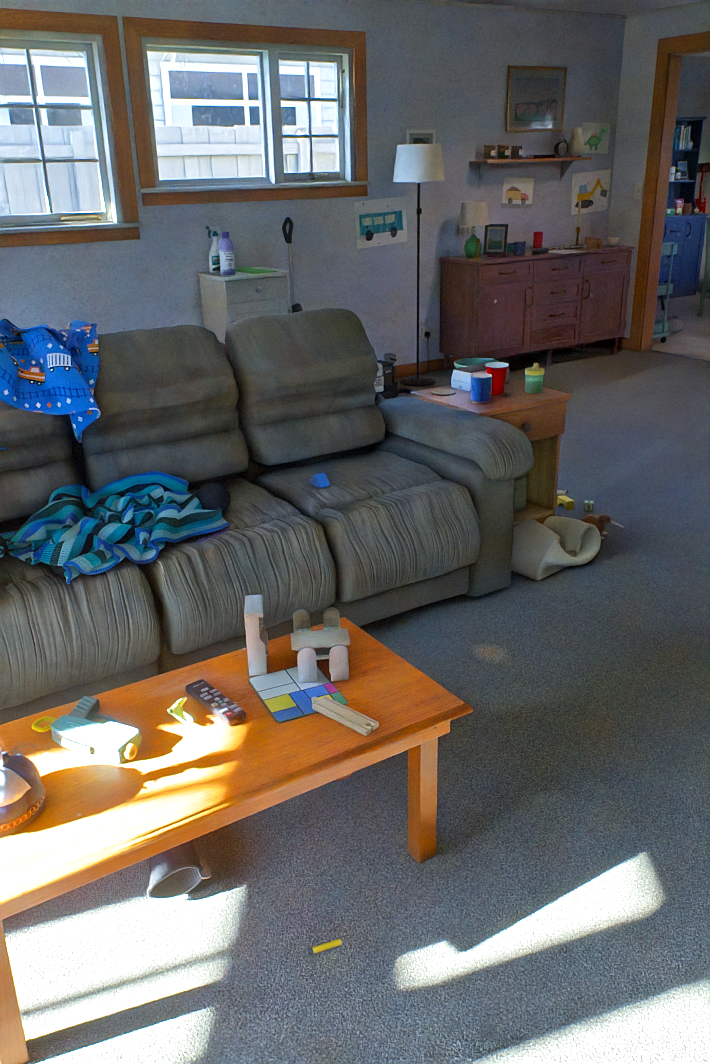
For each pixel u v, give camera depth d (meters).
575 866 2.039
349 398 3.255
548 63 6.584
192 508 2.731
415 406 3.400
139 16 5.032
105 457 2.839
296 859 2.078
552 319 6.766
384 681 1.998
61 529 2.534
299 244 5.956
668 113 6.747
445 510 2.973
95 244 5.265
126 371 2.841
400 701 1.923
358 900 1.959
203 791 1.662
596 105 6.937
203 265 5.649
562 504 4.152
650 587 3.344
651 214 6.987
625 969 1.782
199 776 1.703
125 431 2.855
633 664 2.841
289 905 1.951
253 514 2.810
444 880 2.008
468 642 2.992
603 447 4.969
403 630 3.078
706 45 6.327
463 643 2.987
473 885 1.992
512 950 1.828
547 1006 1.708
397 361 6.659
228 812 1.682
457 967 1.793
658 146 6.810
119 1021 1.700
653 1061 1.603
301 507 2.923
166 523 2.611
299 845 2.120
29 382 2.670
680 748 2.435
